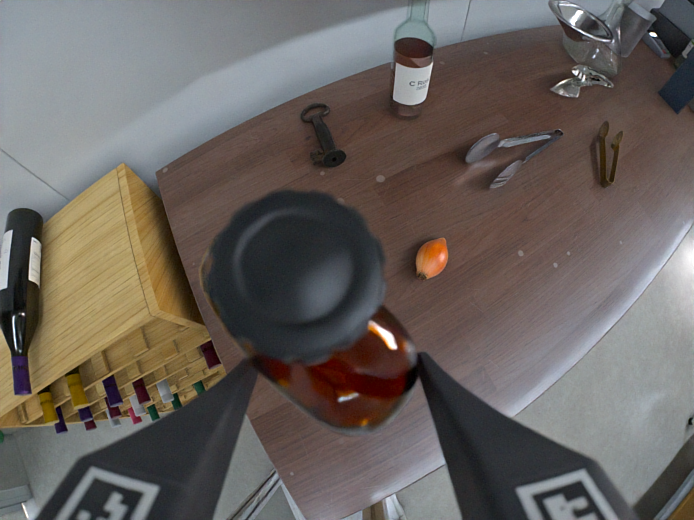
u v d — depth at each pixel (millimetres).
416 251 448
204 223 484
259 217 57
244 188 498
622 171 472
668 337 1188
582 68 469
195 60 417
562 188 466
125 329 375
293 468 369
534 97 533
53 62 274
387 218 466
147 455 57
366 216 469
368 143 510
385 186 482
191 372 775
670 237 424
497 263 435
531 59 573
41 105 310
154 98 434
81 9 242
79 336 376
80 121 379
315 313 52
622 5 480
